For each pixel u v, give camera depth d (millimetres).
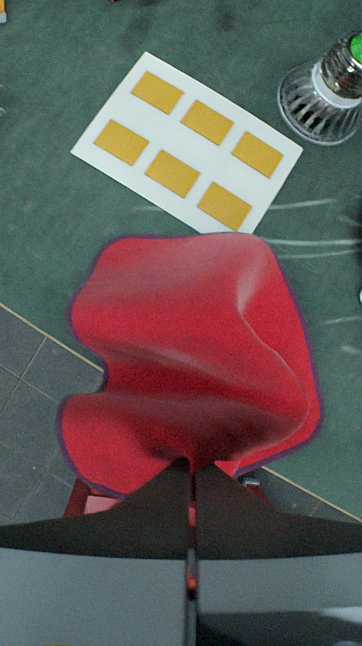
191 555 762
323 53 229
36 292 216
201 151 222
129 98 219
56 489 1059
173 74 221
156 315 166
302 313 215
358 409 228
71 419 145
